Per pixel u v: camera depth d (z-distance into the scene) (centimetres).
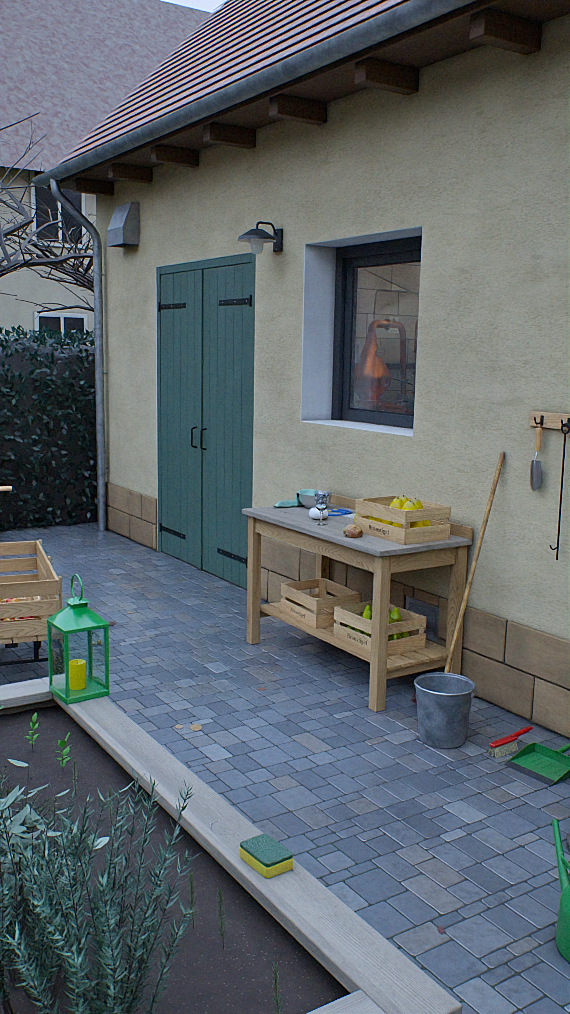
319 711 447.3
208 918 166.7
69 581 685.4
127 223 765.0
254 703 456.1
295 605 524.4
